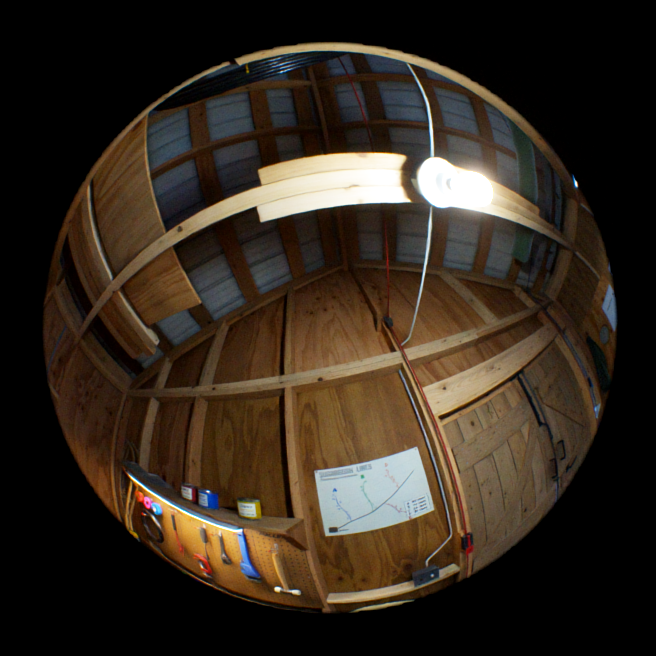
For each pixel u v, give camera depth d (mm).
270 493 536
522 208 258
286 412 754
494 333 878
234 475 592
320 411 826
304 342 1171
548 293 961
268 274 1559
